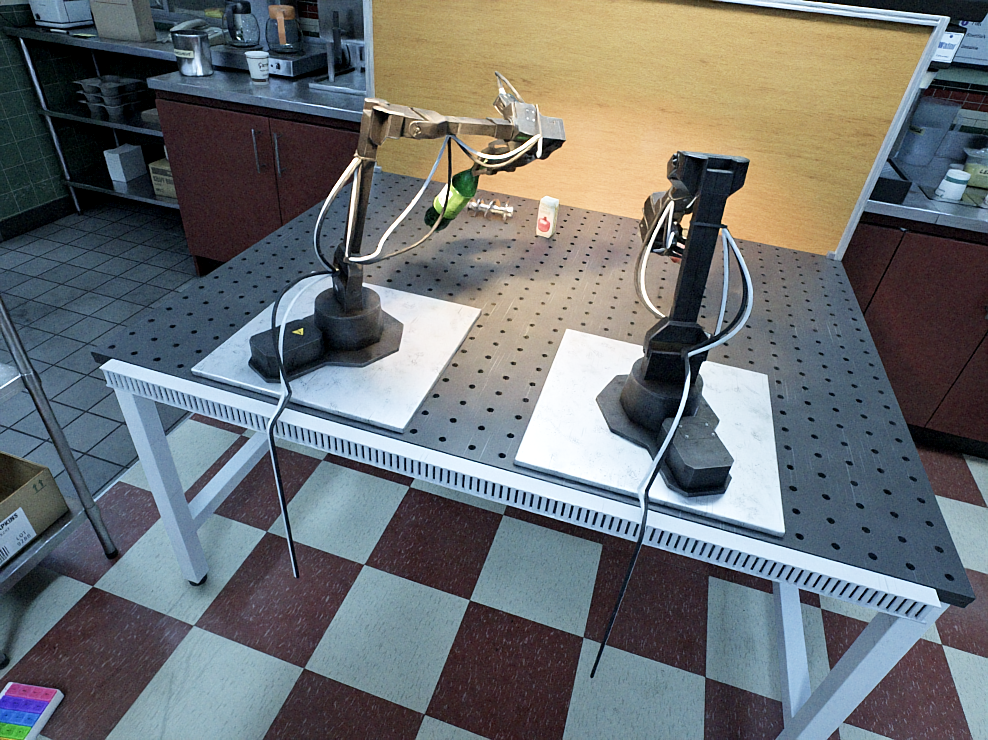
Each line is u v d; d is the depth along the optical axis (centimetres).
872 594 83.8
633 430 102.4
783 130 161.2
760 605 163.6
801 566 85.1
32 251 290.9
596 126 175.1
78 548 161.2
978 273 181.0
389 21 176.1
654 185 179.3
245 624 148.0
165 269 286.5
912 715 142.3
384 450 97.6
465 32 171.6
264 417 102.3
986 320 187.4
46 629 142.9
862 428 111.1
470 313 130.7
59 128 309.8
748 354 128.6
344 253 108.2
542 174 187.6
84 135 323.9
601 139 176.7
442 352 118.1
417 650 146.2
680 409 87.0
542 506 93.8
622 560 172.3
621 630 154.6
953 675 151.3
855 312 148.1
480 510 183.3
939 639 159.2
